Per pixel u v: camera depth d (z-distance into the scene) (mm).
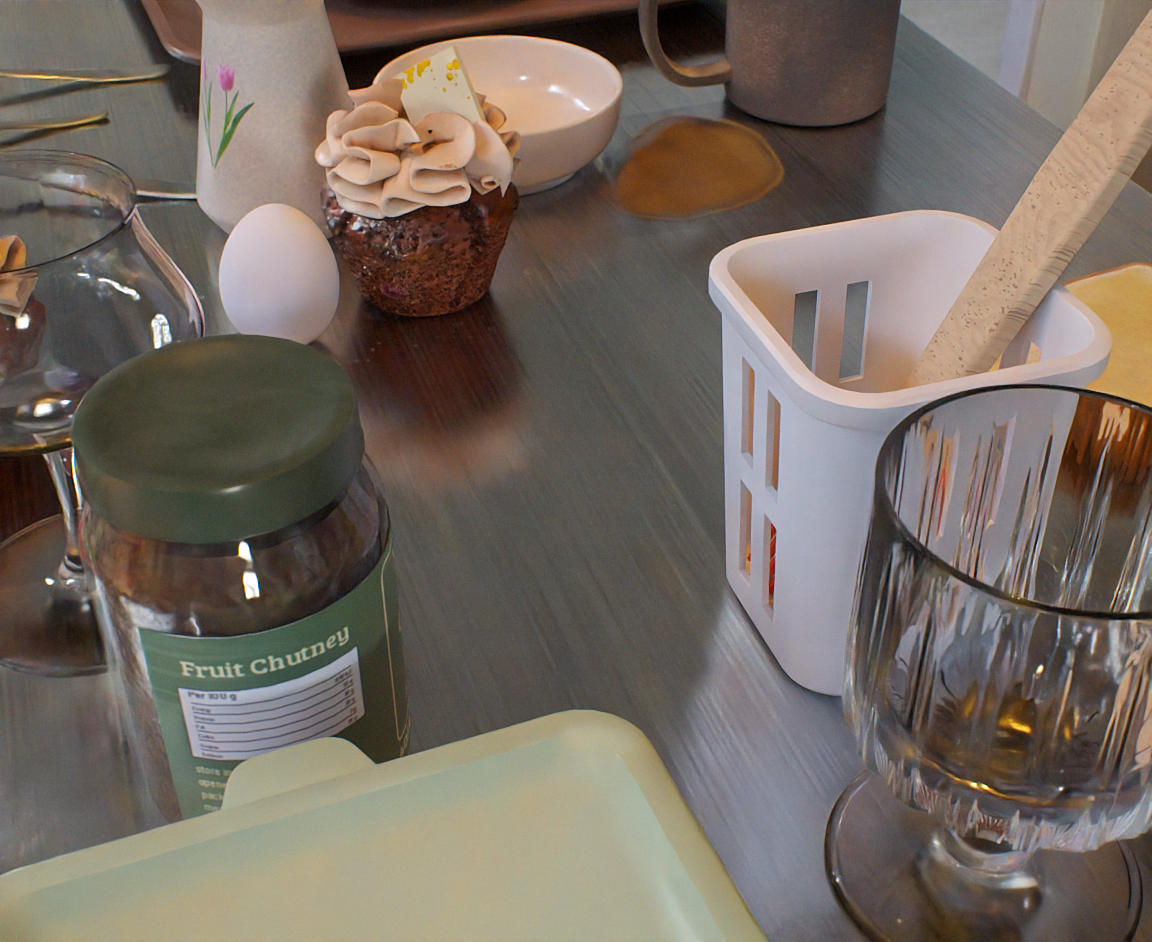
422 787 326
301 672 349
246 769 328
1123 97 387
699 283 622
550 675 446
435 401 556
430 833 323
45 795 411
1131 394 538
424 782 326
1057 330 405
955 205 675
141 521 325
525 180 663
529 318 601
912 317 455
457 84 567
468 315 603
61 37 831
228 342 363
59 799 410
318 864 317
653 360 577
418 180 555
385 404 555
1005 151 717
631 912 307
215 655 340
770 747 423
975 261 436
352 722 369
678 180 695
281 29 598
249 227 549
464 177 559
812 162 709
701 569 483
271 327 559
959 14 3261
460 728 429
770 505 419
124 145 725
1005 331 407
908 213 438
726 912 299
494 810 328
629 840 320
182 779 368
